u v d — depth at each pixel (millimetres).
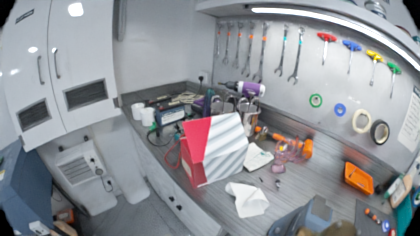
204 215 484
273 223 273
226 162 394
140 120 725
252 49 692
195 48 1027
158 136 608
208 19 839
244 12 601
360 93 350
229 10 602
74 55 358
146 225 884
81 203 760
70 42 316
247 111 599
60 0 163
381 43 177
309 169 456
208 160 352
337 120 481
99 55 451
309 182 398
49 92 313
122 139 976
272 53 636
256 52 682
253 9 468
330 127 516
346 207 256
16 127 164
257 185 408
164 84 1071
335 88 444
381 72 231
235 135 402
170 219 983
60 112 384
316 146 583
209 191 386
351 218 208
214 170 387
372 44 224
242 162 439
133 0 601
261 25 598
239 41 690
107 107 576
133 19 678
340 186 348
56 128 380
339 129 470
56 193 542
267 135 648
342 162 466
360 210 212
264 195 371
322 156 521
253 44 676
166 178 677
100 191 911
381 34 125
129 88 882
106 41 447
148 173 1110
